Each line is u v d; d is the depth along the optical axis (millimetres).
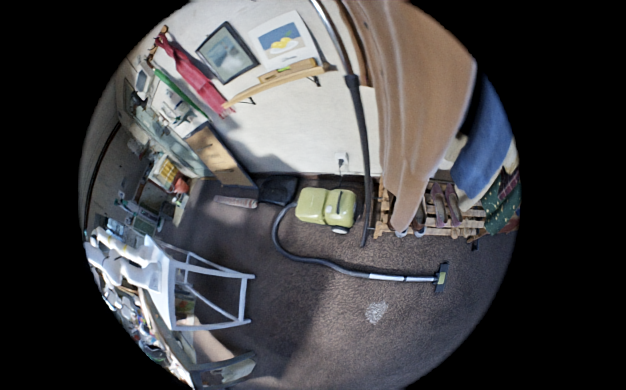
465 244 475
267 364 558
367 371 310
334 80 462
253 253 1143
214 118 833
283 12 192
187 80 454
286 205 1228
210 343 760
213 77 511
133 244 2015
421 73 60
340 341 571
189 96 635
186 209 2002
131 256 503
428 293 495
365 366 356
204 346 736
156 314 407
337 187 1125
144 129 1084
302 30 261
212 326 519
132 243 1985
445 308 344
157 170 1565
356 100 276
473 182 90
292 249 1037
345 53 179
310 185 1232
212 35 247
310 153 968
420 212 517
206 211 1689
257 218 1292
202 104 709
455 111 56
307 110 654
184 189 2185
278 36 296
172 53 235
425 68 51
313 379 384
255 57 406
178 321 788
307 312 768
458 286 367
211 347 725
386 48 114
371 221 907
